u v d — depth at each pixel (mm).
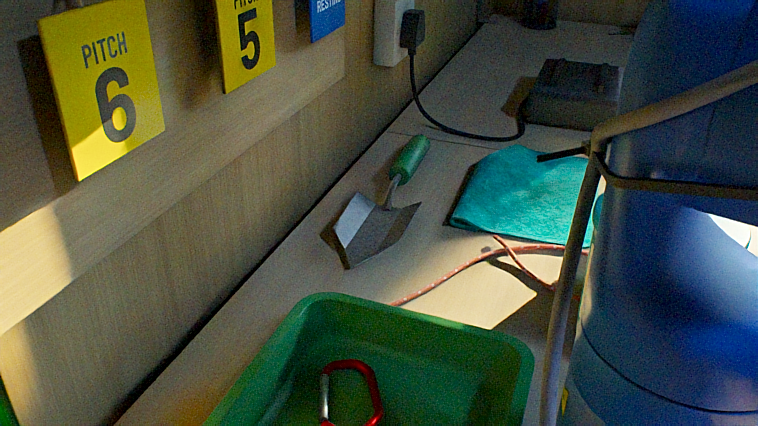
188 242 541
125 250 466
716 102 204
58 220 381
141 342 506
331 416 463
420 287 605
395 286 606
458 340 497
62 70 335
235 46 487
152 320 514
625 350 263
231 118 542
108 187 417
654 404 263
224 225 592
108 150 379
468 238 681
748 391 247
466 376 499
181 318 554
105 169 411
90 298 441
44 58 350
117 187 425
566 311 256
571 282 256
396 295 594
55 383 425
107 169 412
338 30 719
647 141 221
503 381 487
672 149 218
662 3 217
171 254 521
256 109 579
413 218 715
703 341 244
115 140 383
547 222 708
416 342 510
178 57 459
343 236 656
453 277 620
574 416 307
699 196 227
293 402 474
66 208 386
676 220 261
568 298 256
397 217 706
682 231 265
